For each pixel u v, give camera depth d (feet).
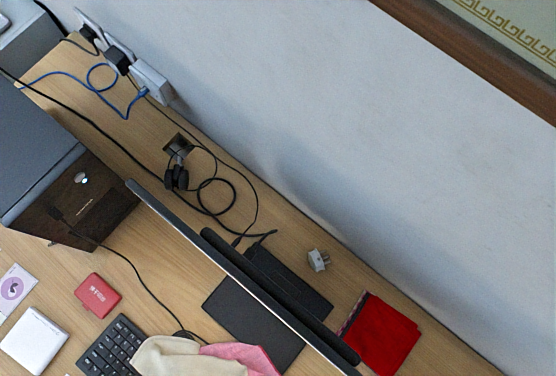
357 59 1.356
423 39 1.096
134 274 3.356
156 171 3.592
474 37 0.926
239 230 3.469
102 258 3.385
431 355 3.237
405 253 2.570
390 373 3.155
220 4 1.685
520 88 0.930
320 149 2.177
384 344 3.210
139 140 3.666
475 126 1.225
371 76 1.377
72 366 3.164
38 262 3.366
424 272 2.610
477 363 3.229
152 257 3.395
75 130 3.679
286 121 2.191
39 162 2.367
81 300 3.246
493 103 1.106
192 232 2.082
